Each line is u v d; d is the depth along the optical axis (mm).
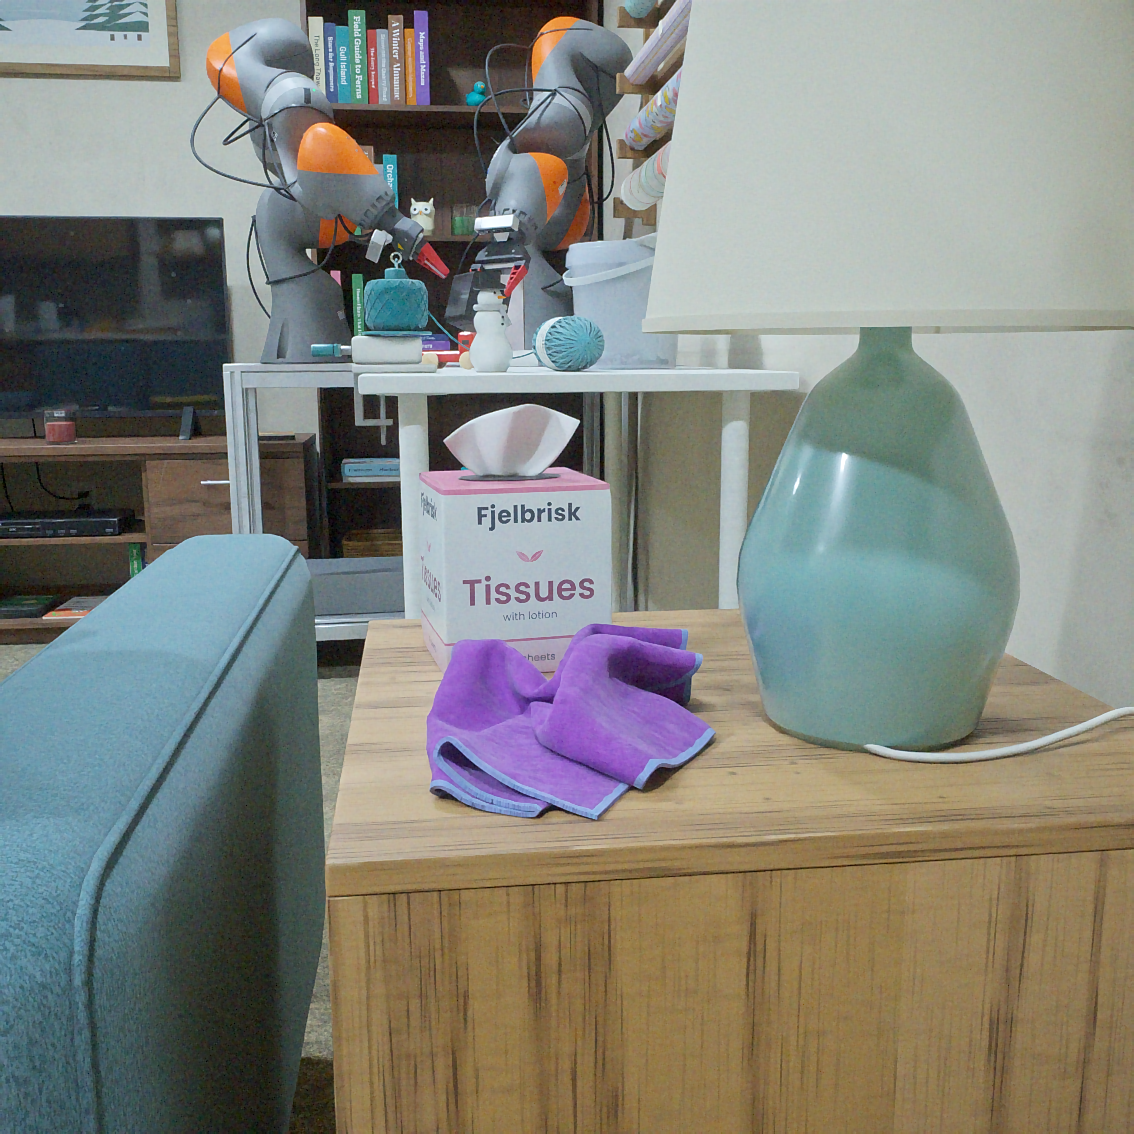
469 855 490
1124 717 667
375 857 487
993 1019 537
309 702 1176
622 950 507
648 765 554
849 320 503
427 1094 508
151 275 3247
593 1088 518
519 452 792
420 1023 502
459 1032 505
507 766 558
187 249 3246
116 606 883
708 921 510
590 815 525
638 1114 523
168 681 690
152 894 508
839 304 505
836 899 515
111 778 540
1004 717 668
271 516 3179
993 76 490
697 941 511
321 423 3113
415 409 1584
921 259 495
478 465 788
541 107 2441
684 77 587
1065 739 614
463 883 491
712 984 515
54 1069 439
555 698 582
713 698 707
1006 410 1062
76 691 659
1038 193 496
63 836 474
